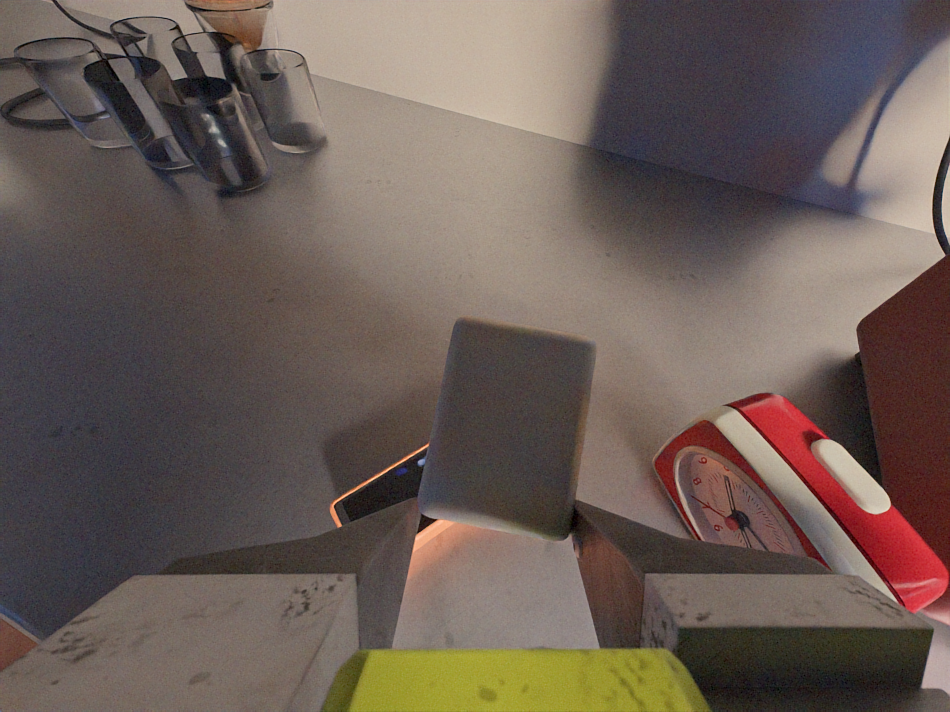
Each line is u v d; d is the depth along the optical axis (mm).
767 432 177
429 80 528
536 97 490
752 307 343
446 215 398
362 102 541
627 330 319
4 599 191
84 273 320
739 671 54
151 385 264
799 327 332
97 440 239
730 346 315
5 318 289
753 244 398
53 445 236
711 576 64
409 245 366
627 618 71
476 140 496
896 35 339
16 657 861
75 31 625
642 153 489
